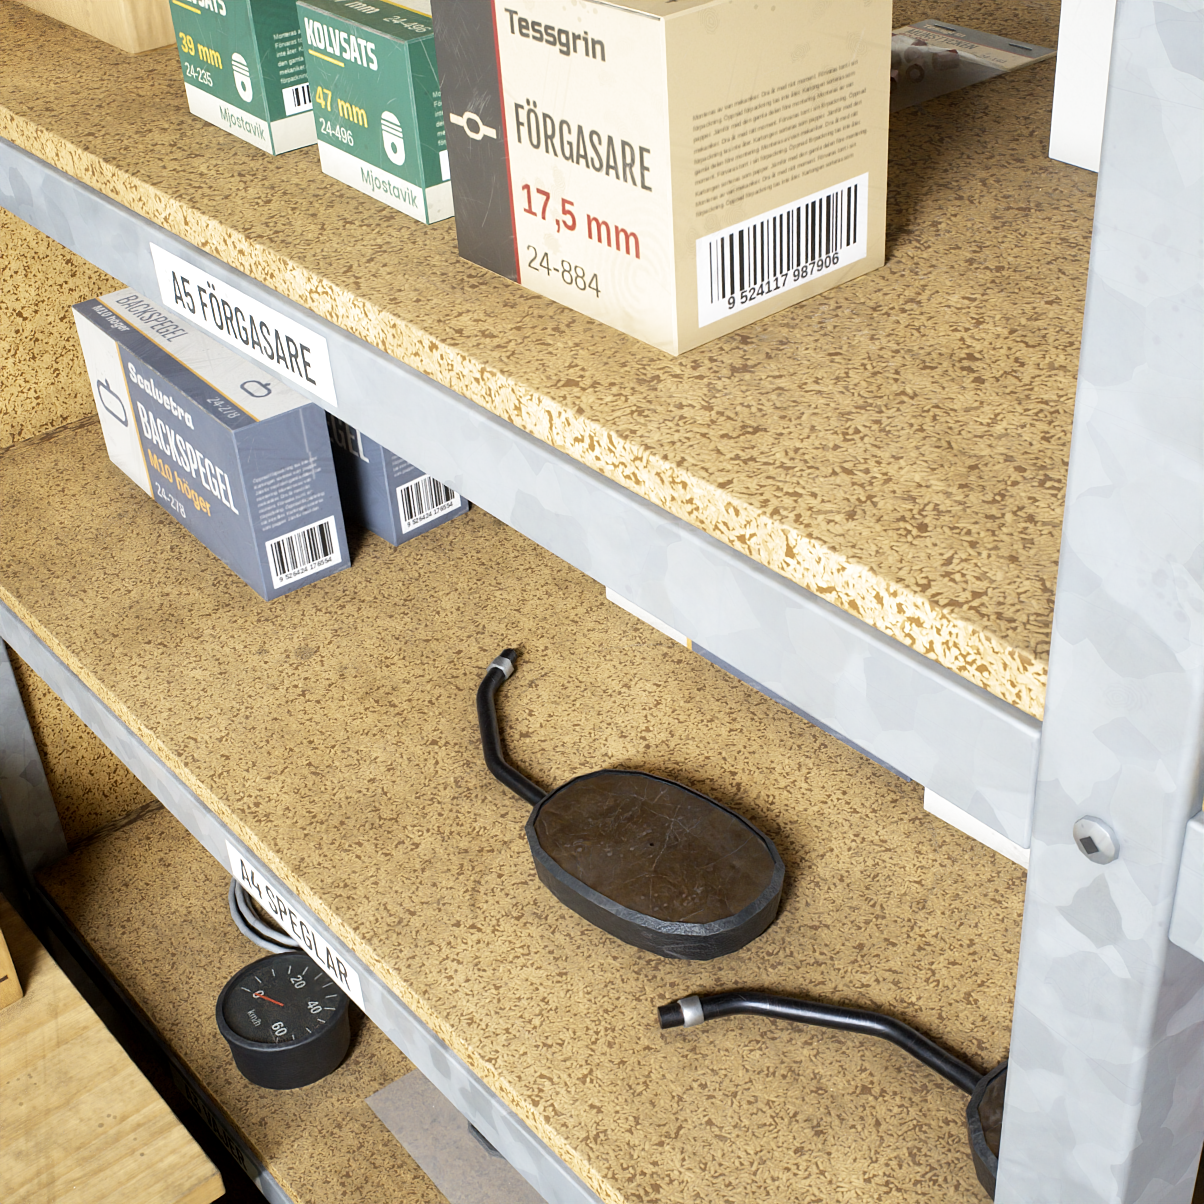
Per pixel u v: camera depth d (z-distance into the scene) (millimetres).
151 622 1067
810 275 542
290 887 884
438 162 608
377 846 885
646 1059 760
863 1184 700
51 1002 1219
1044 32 757
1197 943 376
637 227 508
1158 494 334
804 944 810
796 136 513
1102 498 345
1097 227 320
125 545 1144
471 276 578
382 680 1002
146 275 698
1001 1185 472
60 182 732
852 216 543
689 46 473
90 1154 1108
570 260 541
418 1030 806
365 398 587
